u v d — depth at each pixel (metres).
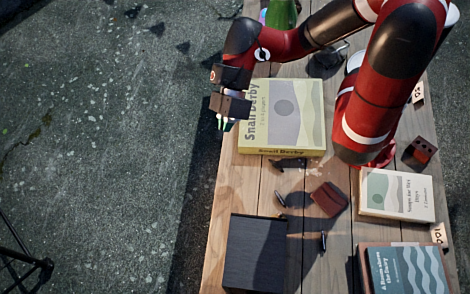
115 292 1.824
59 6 2.832
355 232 1.163
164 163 2.141
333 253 1.137
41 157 2.214
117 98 2.384
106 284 1.845
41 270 1.898
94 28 2.697
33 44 2.660
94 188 2.095
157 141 2.214
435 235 1.130
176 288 1.815
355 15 0.769
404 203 1.161
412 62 0.609
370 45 0.639
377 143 0.836
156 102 2.350
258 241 0.926
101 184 2.104
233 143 1.340
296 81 1.376
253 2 1.674
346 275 1.105
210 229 1.197
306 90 1.354
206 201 2.016
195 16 2.686
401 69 0.624
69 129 2.295
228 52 0.921
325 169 1.269
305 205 1.214
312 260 1.131
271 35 0.938
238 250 0.919
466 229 1.856
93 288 1.840
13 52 2.635
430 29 0.571
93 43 2.627
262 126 1.295
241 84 0.932
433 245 1.064
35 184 2.132
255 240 0.928
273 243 0.922
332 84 1.433
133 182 2.098
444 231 1.103
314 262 1.128
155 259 1.887
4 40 2.700
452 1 2.589
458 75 2.294
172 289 1.814
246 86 0.944
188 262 1.869
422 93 1.337
